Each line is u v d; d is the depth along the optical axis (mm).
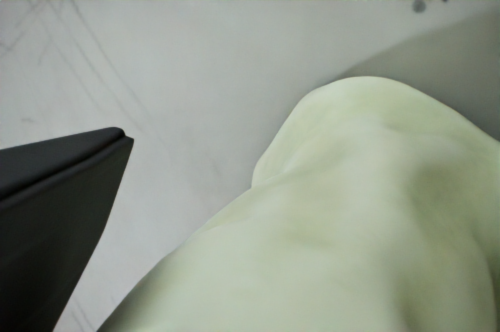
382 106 146
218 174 177
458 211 119
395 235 90
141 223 187
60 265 69
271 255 75
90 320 201
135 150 183
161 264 78
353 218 89
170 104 176
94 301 199
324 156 127
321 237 82
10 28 186
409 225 95
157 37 173
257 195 108
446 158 127
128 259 192
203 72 171
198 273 72
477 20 148
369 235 86
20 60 187
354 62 159
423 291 86
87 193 68
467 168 131
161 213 185
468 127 144
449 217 113
